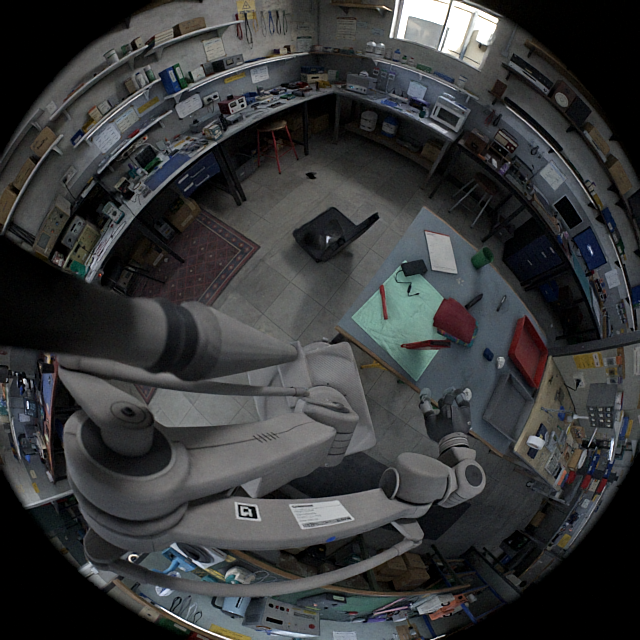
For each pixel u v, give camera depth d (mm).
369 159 1913
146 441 78
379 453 1253
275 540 85
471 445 1217
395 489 173
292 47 770
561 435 469
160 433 106
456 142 1355
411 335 700
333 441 313
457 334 654
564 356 522
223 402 1343
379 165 1889
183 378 102
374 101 1163
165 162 960
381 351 689
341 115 1949
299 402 447
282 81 1256
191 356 88
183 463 92
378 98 1173
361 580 649
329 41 808
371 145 1997
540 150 603
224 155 1157
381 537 1009
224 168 1259
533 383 576
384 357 684
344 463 1237
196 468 102
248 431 205
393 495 169
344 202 1735
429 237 792
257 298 1523
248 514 106
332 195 1755
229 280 1553
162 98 624
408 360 679
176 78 484
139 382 119
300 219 1686
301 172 1839
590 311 706
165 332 69
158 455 82
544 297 1538
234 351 126
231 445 159
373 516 134
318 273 1567
